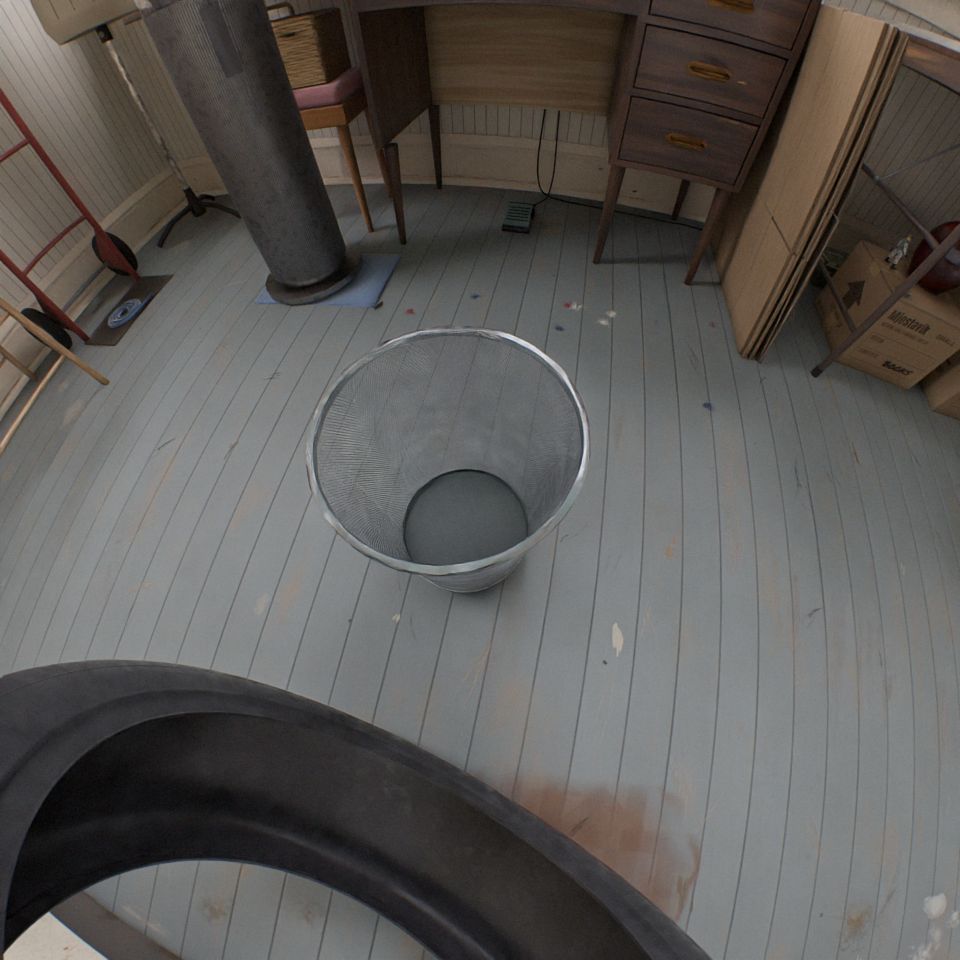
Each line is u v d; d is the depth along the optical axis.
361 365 0.419
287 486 0.729
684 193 1.065
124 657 0.575
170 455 0.768
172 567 0.655
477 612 0.626
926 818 0.410
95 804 0.257
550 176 1.182
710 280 1.013
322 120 0.791
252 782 0.416
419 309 0.943
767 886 0.409
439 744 0.536
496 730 0.545
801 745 0.504
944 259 0.600
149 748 0.314
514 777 0.514
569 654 0.594
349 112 0.798
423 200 1.215
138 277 1.096
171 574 0.649
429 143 1.141
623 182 1.139
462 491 0.718
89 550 0.666
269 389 0.840
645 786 0.499
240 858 0.337
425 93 0.921
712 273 1.030
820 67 0.400
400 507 0.708
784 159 0.580
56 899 0.156
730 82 0.522
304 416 0.803
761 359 0.850
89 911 0.333
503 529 0.686
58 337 0.880
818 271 0.997
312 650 0.597
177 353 0.915
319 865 0.411
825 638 0.580
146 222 1.216
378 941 0.399
